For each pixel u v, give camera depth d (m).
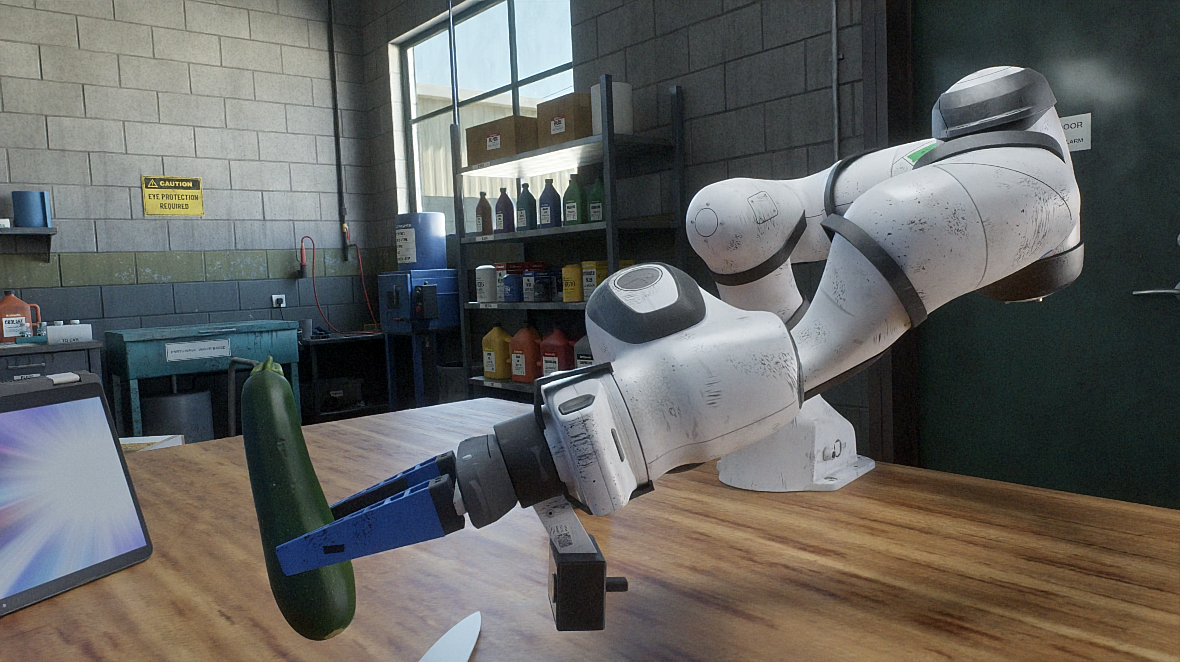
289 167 5.640
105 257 4.940
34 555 0.757
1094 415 2.586
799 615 0.651
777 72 3.212
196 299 5.278
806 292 3.192
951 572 0.726
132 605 0.733
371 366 6.069
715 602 0.684
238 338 4.780
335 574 0.515
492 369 4.232
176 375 4.812
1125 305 2.495
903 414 2.988
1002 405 2.802
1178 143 2.359
